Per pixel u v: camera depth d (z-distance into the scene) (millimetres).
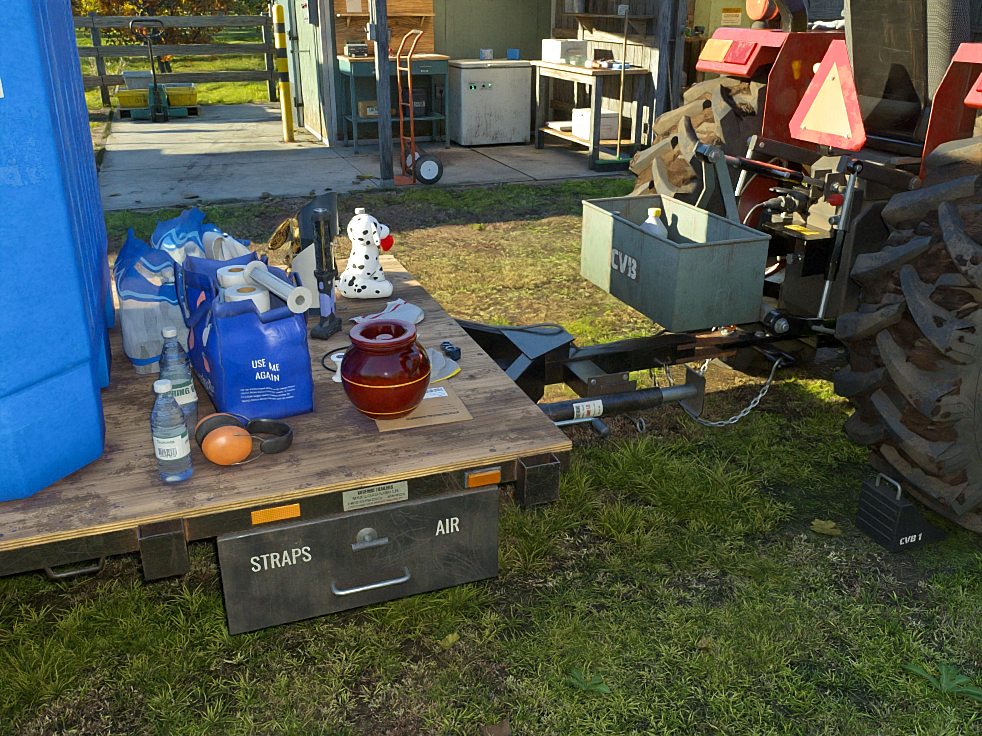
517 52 9052
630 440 3093
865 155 2801
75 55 2198
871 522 2534
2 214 1468
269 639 2136
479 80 8854
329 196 2467
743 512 2652
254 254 2119
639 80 7776
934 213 2229
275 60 19917
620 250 2682
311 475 1728
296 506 1690
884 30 2691
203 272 2065
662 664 2064
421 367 1899
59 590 2316
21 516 1591
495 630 2157
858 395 2423
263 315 1866
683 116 3302
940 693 1964
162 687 1979
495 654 2101
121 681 1996
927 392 2164
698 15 13208
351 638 2150
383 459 1788
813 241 2747
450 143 9389
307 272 2546
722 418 3258
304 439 1868
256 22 12565
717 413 3272
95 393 1731
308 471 1742
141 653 2071
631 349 2751
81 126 2095
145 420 1952
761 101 3168
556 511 2666
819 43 3043
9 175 1467
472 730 1848
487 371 2208
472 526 1841
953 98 2415
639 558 2414
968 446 2253
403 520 1776
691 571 2401
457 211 6401
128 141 9502
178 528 1621
